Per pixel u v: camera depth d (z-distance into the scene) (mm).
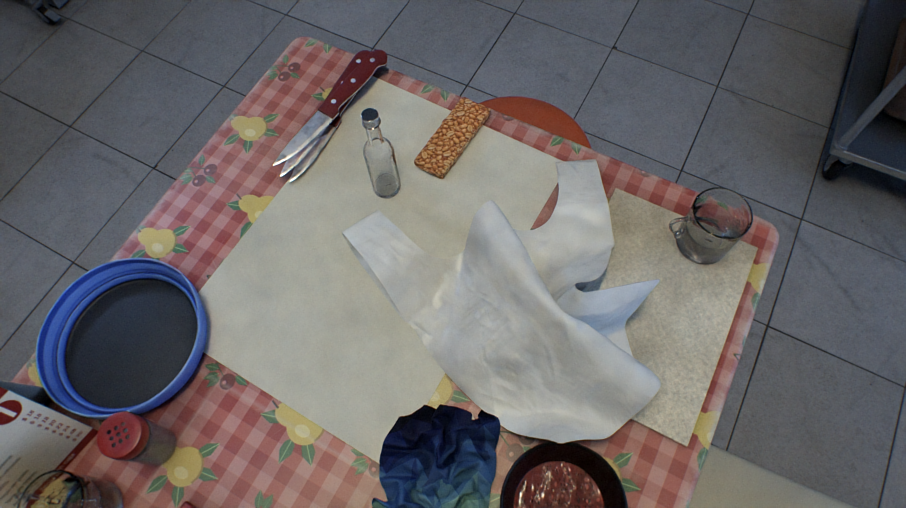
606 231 686
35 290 1529
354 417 631
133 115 1764
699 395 627
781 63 1778
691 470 599
